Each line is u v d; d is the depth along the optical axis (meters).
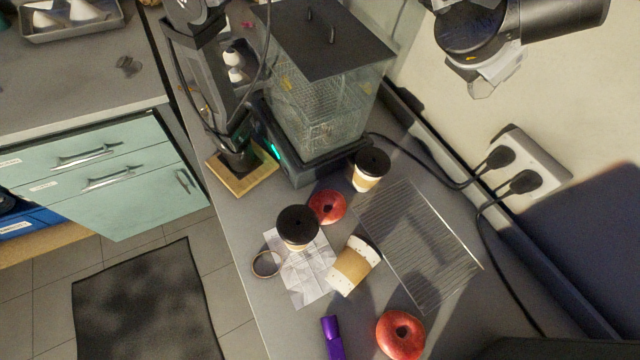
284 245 0.577
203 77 0.412
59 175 0.845
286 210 0.501
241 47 0.917
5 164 0.735
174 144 1.007
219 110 0.468
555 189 0.520
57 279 1.271
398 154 0.740
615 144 0.418
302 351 0.480
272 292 0.527
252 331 1.229
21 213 1.072
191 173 1.169
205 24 0.347
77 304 1.220
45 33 0.829
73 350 1.136
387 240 0.605
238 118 0.520
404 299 0.542
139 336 1.177
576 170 0.477
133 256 1.355
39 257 1.314
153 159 0.981
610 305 0.508
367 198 0.624
